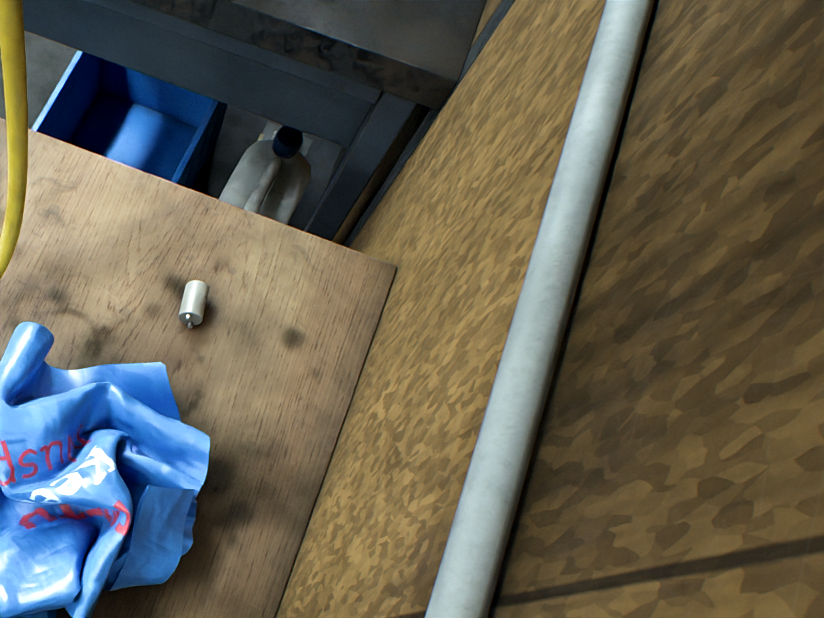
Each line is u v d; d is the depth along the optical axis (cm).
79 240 64.7
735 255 21.8
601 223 31.0
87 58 137.6
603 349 26.8
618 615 20.4
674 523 19.7
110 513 53.4
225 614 56.4
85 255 64.3
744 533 17.4
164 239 65.0
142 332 62.5
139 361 61.8
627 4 33.6
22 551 53.3
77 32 93.6
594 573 22.1
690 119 27.4
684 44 30.3
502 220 43.3
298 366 62.2
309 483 59.5
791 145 21.4
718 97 26.2
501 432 27.9
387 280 64.6
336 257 65.1
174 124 151.9
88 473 50.1
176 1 77.3
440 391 41.6
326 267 64.8
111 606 56.3
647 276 25.9
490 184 48.6
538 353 28.7
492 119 54.8
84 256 64.3
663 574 19.4
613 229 29.7
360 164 89.8
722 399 19.9
